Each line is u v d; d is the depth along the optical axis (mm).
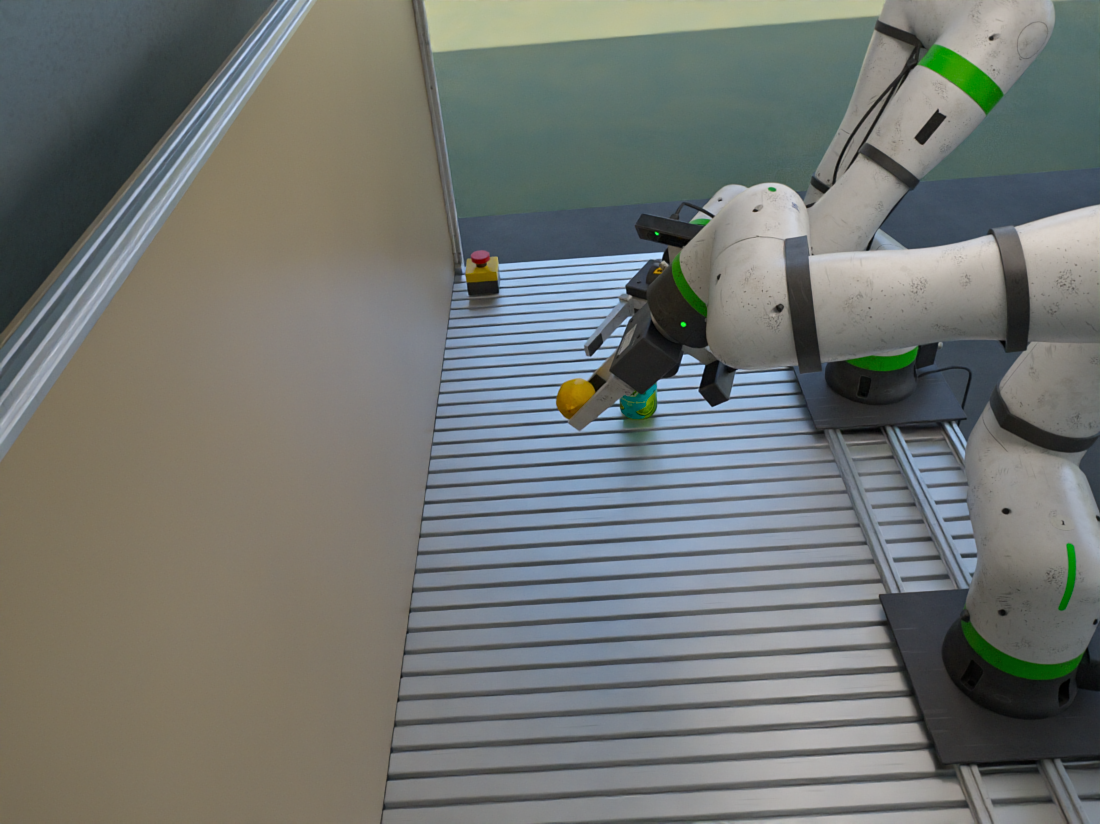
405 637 1284
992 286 800
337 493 987
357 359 1116
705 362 1109
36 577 445
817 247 1374
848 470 1459
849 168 1380
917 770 1081
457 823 1070
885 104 1446
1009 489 1060
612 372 1107
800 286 847
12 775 418
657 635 1261
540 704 1187
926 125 1296
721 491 1469
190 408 633
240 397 726
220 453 679
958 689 1132
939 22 1325
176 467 605
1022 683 1070
